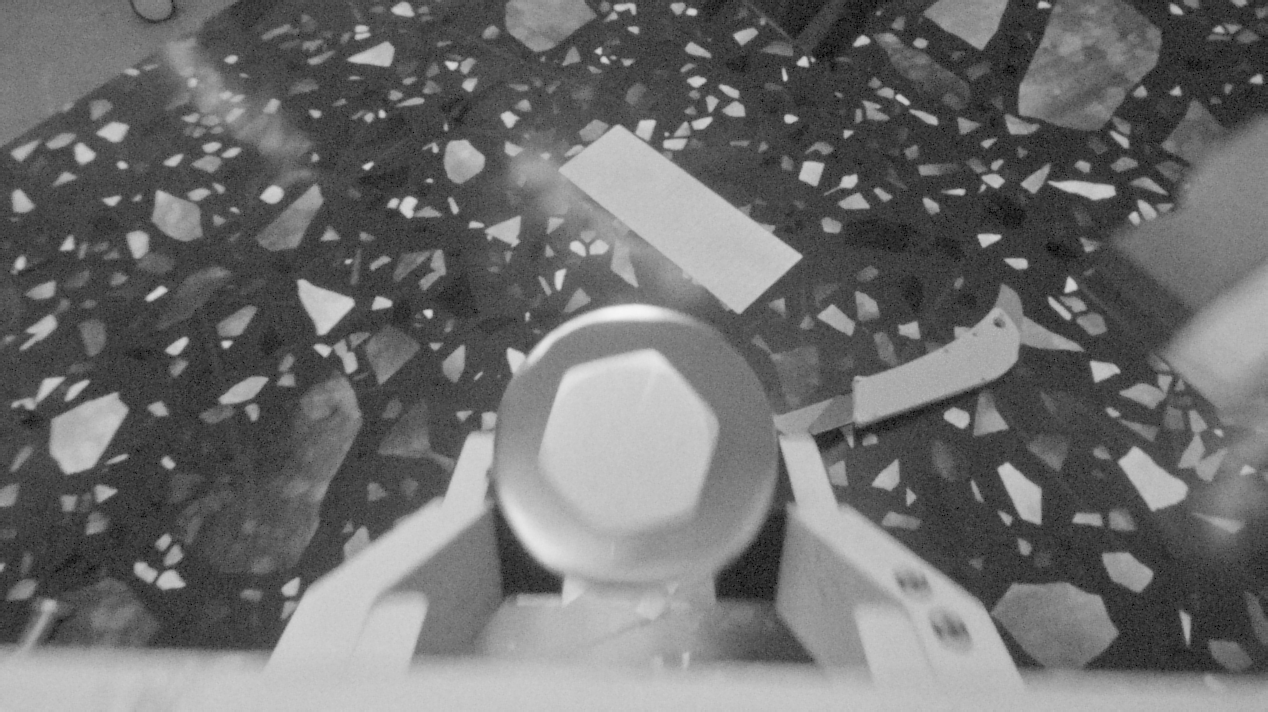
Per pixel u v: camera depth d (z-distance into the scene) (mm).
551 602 416
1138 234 61
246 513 455
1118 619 390
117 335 526
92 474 476
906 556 83
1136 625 388
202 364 509
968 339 460
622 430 74
